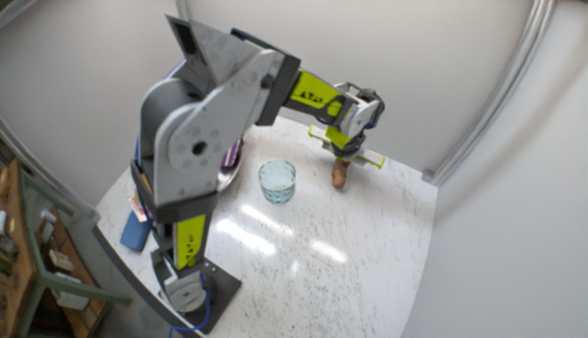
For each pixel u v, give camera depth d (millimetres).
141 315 915
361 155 448
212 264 398
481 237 244
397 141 523
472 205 310
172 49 539
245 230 461
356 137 361
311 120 630
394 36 334
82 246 1122
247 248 437
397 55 361
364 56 401
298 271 408
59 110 293
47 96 248
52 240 901
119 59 397
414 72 367
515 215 180
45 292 657
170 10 453
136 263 396
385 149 565
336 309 359
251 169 560
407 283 379
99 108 403
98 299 698
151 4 389
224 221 473
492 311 142
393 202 498
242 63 118
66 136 334
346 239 448
